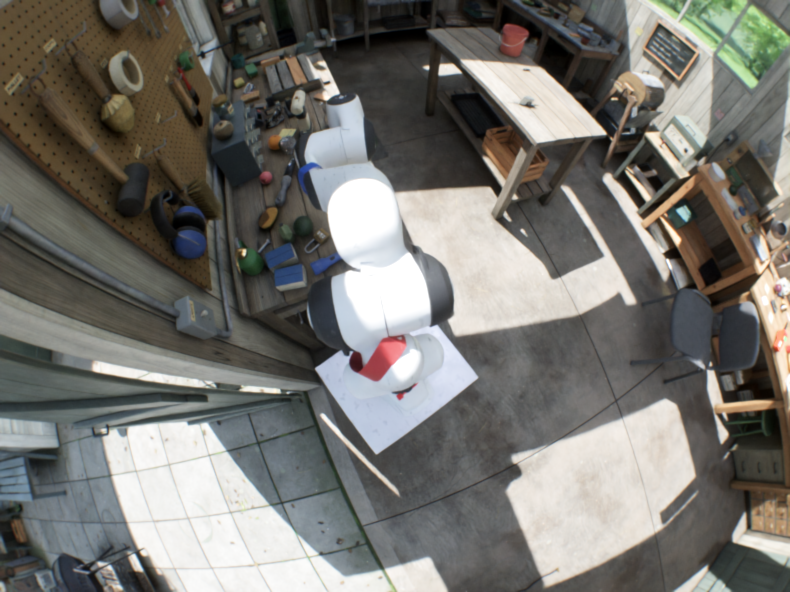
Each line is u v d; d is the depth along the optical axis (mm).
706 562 1170
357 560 1356
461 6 2947
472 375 1058
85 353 307
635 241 2150
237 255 884
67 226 259
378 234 378
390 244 393
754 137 1121
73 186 256
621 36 1792
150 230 485
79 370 314
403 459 1589
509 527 1453
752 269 1242
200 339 628
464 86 2673
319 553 1351
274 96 1244
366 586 1291
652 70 1726
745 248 1255
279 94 1249
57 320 219
